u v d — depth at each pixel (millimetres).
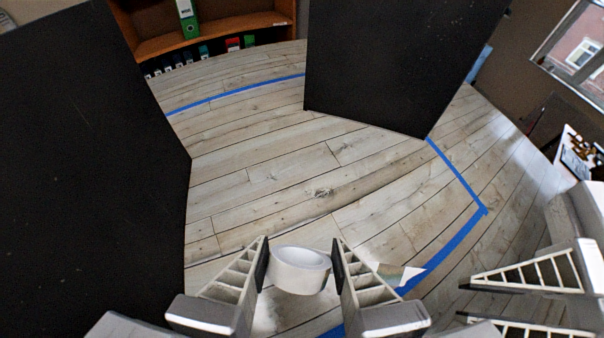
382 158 360
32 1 362
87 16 88
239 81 490
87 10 87
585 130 1085
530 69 1497
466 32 194
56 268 62
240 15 956
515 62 1640
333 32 268
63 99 79
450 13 184
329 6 234
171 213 228
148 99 194
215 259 242
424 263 246
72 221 81
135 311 113
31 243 52
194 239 255
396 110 353
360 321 50
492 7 153
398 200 310
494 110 530
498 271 57
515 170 364
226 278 77
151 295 141
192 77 509
